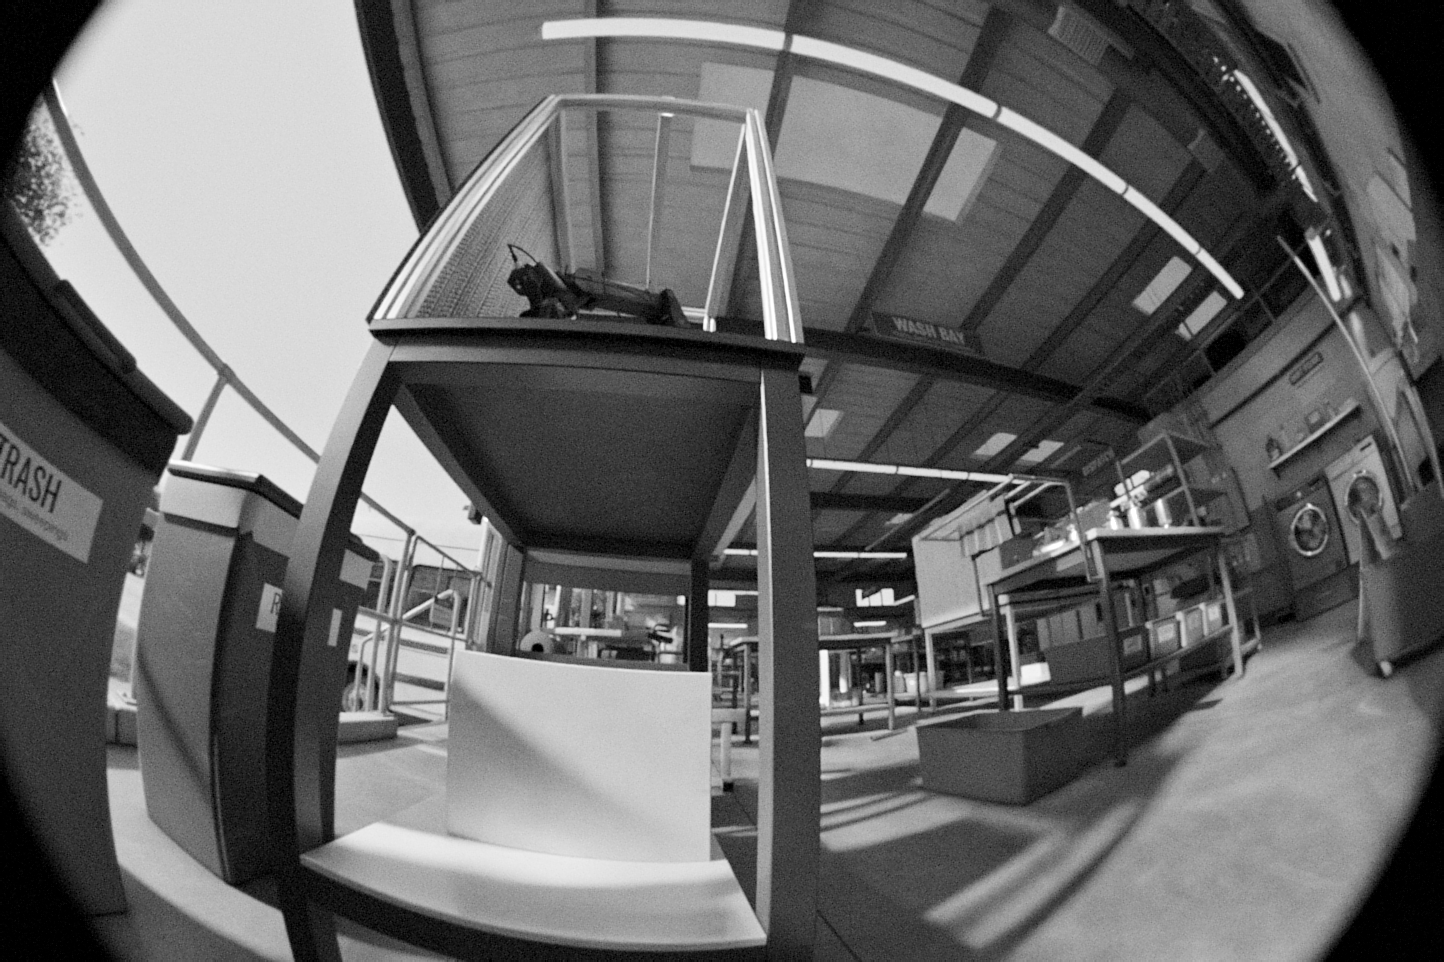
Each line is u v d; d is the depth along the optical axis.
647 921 0.282
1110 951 0.178
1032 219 3.143
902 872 0.670
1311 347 1.303
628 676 0.543
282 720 0.257
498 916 0.241
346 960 0.184
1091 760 1.040
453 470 0.737
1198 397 2.889
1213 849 0.226
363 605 3.944
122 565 0.170
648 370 0.501
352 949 0.212
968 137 2.648
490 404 0.633
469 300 0.780
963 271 3.878
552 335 0.504
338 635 0.640
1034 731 0.958
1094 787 0.795
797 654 0.388
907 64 2.108
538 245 1.157
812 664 0.386
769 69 2.300
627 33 1.376
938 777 1.244
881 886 0.624
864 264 3.969
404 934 0.191
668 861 0.436
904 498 8.913
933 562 3.956
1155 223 2.577
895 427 6.439
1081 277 3.590
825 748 2.460
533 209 1.054
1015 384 4.921
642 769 0.491
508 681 0.511
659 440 0.736
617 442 0.743
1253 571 2.043
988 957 0.295
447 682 2.558
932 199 3.297
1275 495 1.878
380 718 1.491
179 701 0.263
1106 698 2.103
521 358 0.483
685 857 0.442
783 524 0.444
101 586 0.132
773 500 0.454
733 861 0.832
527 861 0.378
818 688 0.376
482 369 0.484
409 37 1.567
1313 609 1.088
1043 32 1.170
